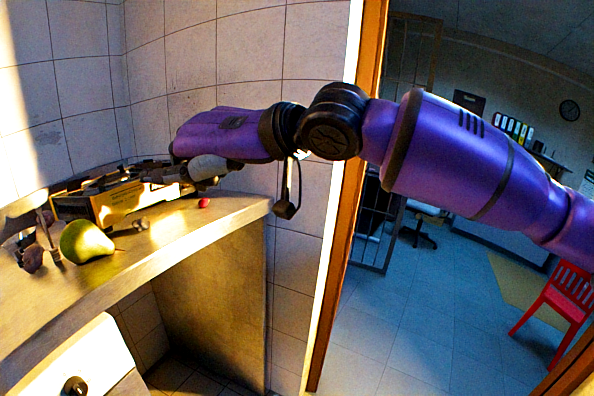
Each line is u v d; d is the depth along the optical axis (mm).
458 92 2156
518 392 1368
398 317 1778
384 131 229
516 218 229
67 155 565
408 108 192
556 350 1684
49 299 316
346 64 364
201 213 532
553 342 1755
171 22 368
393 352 1545
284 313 950
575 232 194
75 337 363
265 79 447
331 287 886
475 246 3034
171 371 1378
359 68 404
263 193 678
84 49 370
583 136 1498
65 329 309
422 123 195
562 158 1898
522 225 235
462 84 2045
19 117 364
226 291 941
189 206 571
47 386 326
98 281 344
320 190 601
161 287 1132
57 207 481
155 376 1350
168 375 1359
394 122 219
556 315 2079
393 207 3043
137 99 592
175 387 1312
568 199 188
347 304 1838
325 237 698
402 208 1717
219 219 506
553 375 691
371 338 1616
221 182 710
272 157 329
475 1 849
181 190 568
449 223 3541
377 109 220
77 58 376
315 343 1099
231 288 918
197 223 489
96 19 318
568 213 194
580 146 1613
